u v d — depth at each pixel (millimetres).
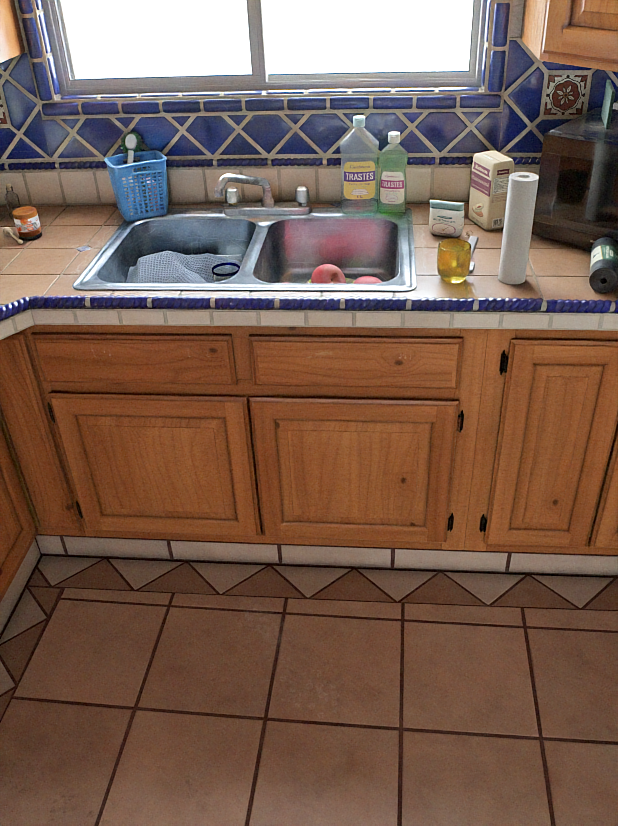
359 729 1839
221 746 1814
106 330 1860
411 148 2142
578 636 2041
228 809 1685
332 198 2247
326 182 2220
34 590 2247
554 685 1919
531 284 1754
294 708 1893
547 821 1636
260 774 1752
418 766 1755
